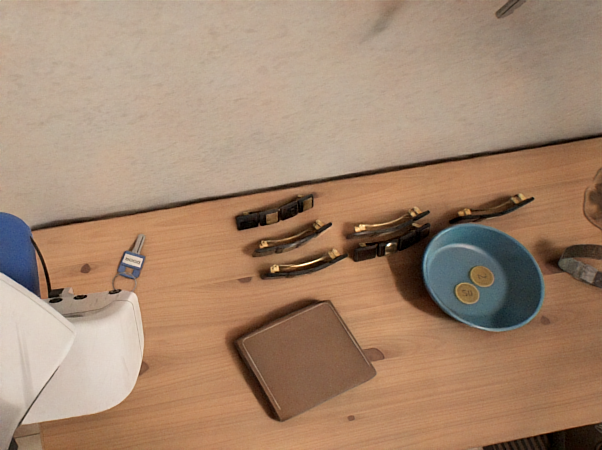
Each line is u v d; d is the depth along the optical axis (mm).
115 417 448
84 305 260
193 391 456
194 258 500
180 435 443
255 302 485
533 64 370
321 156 490
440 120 451
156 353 467
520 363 467
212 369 463
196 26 253
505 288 486
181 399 454
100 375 217
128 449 439
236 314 481
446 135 496
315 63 311
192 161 439
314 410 451
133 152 396
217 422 447
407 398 456
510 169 538
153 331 474
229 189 543
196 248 503
